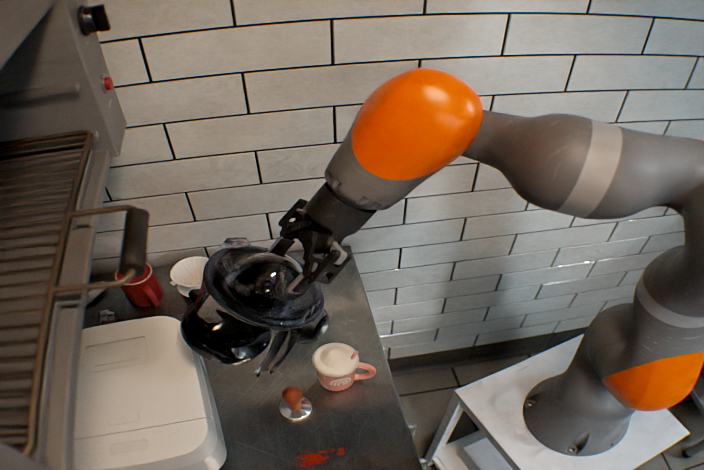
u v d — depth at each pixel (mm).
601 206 589
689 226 611
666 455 1754
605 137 572
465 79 1029
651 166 571
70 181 659
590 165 566
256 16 850
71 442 416
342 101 1025
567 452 1109
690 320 714
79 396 829
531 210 1404
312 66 953
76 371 472
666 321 738
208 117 998
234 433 987
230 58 906
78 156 698
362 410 1029
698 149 604
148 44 852
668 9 949
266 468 935
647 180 571
